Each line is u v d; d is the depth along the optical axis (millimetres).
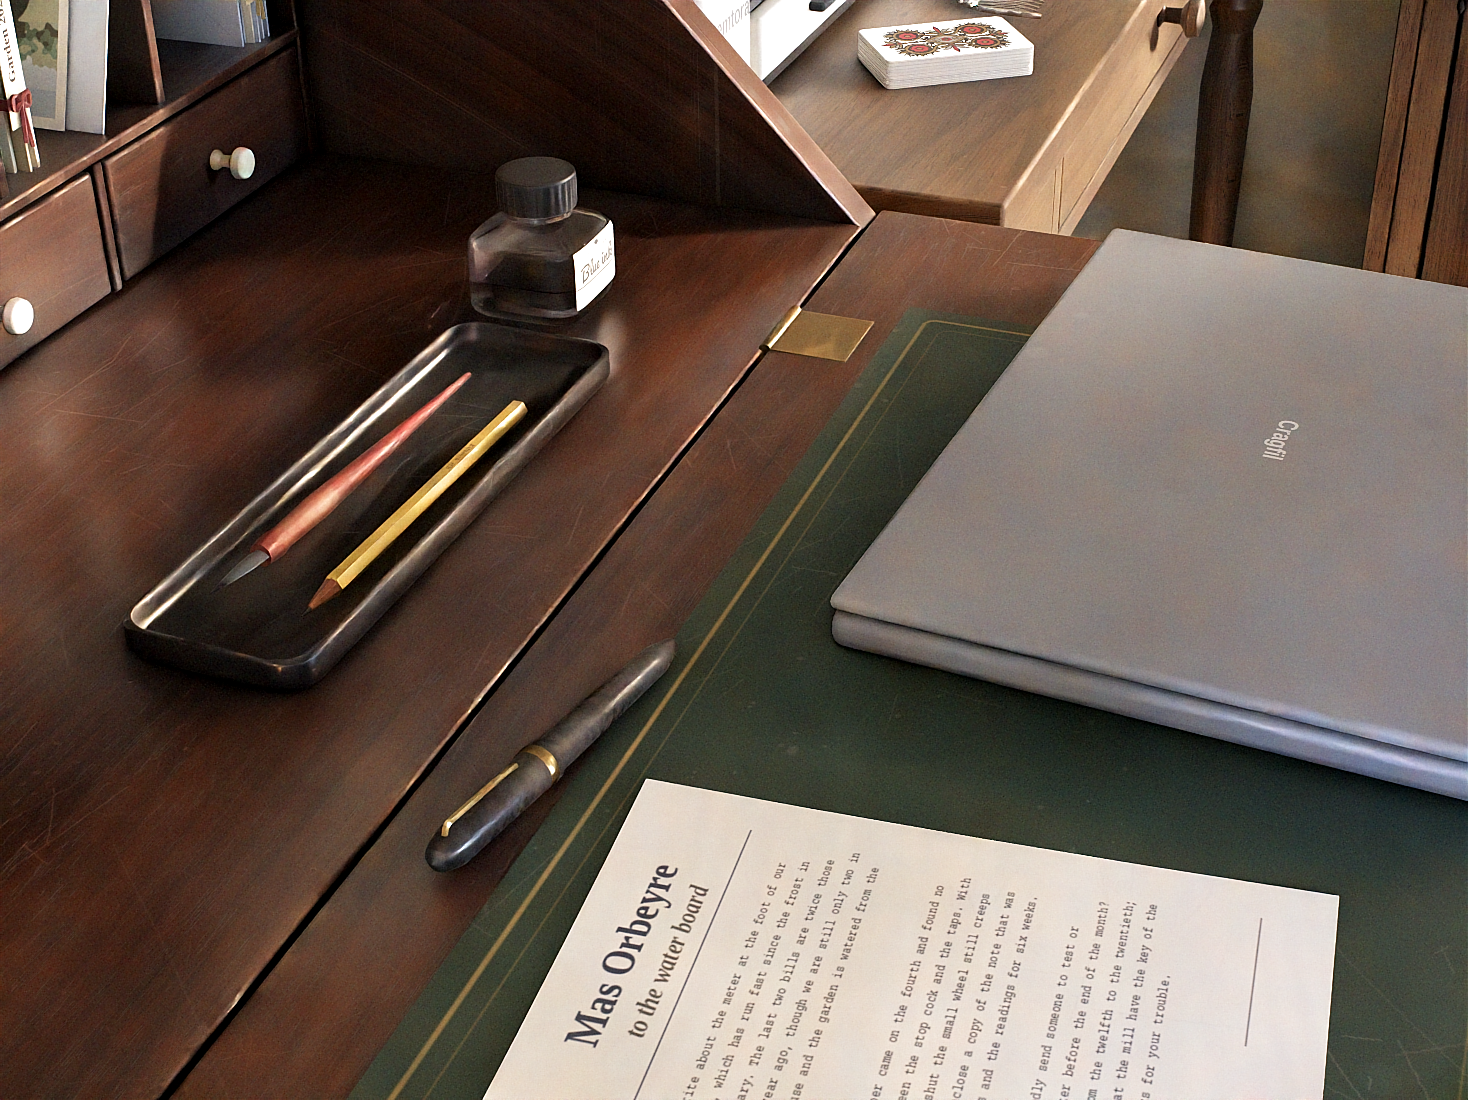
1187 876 640
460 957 615
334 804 675
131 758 696
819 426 874
